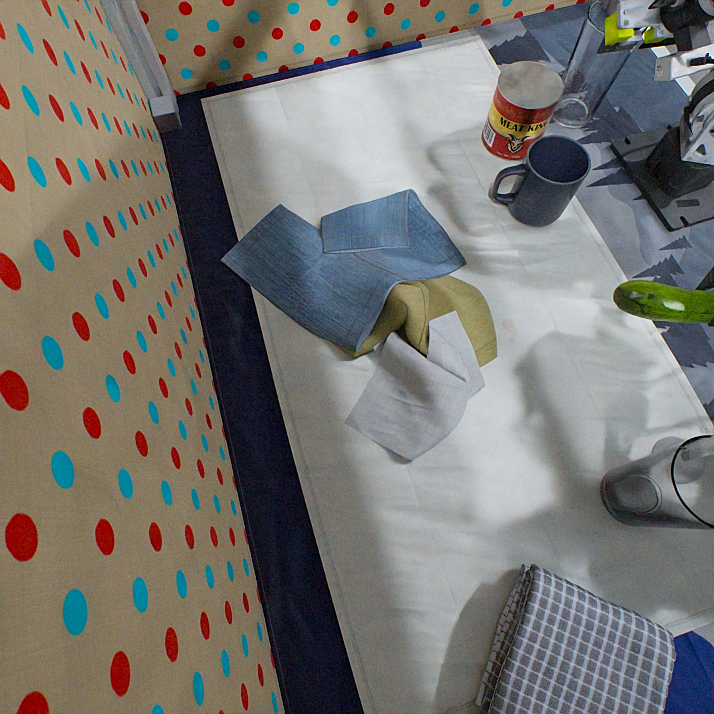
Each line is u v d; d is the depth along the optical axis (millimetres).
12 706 159
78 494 235
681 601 523
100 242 367
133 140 577
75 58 443
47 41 382
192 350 557
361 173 743
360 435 592
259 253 688
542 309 654
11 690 161
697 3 515
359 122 782
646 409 602
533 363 626
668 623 515
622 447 585
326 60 834
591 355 629
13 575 177
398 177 740
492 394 610
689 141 666
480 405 605
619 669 443
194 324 609
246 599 473
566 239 696
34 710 168
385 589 529
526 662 445
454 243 695
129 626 245
